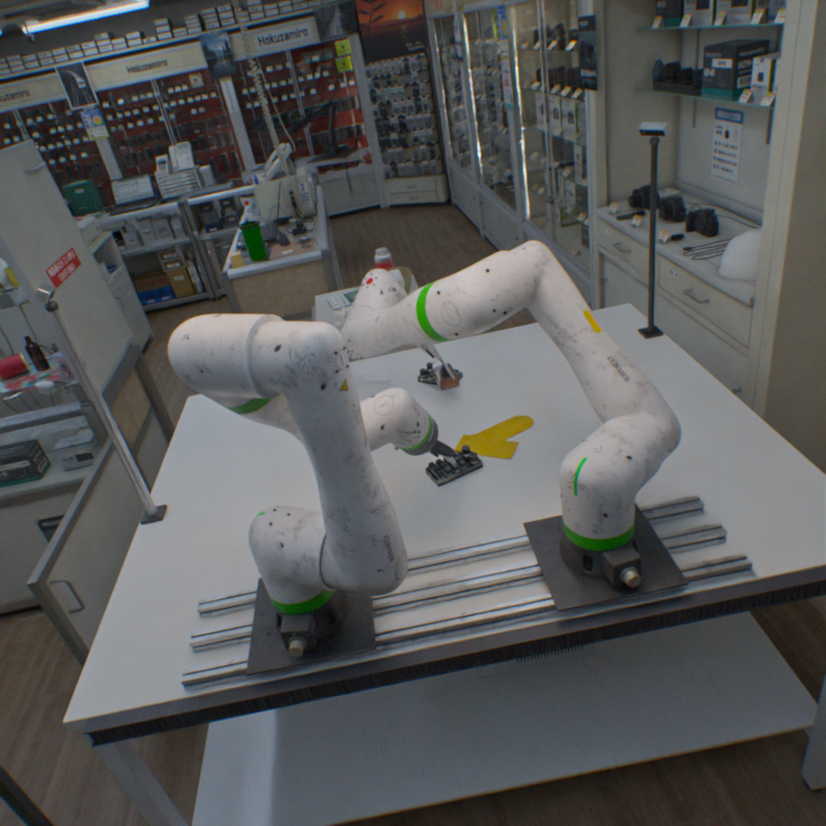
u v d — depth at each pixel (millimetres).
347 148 5928
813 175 1774
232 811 1670
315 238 3696
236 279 3484
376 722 1808
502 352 2191
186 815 1923
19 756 2204
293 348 871
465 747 1699
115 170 7251
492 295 1185
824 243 1881
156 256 6306
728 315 2246
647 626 1217
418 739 1742
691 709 1673
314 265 3499
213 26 6696
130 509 2366
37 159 2420
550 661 1865
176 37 6715
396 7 6562
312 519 1156
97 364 2416
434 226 6758
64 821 1977
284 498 1714
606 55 2898
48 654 2583
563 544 1293
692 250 2496
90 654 1370
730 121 2686
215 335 923
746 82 2342
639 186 3212
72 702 1271
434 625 1228
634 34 2870
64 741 2222
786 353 2055
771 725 1602
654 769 1788
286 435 1990
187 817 1917
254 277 3490
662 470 1529
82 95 6831
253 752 1800
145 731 1225
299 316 3623
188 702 1224
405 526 1530
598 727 1678
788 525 1315
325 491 1004
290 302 3585
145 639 1377
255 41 6814
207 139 7600
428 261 5834
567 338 1285
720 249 2461
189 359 940
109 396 2441
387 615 1310
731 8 2294
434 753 1701
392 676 1214
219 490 1803
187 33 6708
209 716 1221
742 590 1206
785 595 1210
